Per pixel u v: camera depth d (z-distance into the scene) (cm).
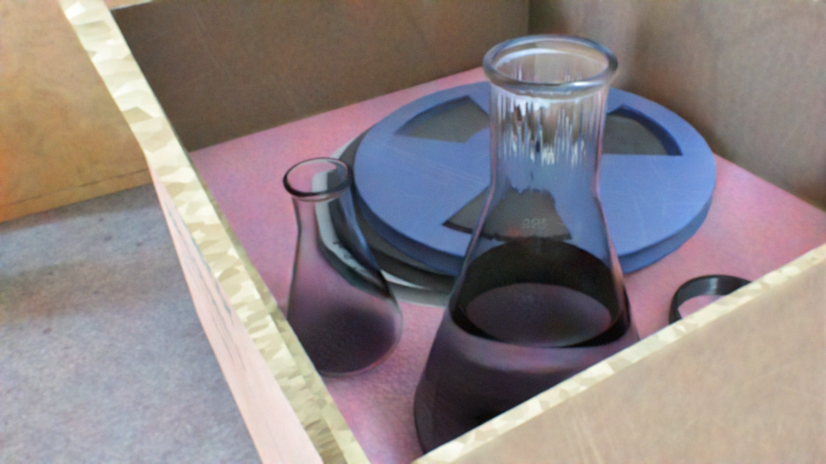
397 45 49.5
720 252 33.9
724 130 40.6
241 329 25.8
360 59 48.5
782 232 34.9
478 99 40.7
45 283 57.7
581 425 15.8
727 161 40.6
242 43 43.9
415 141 37.2
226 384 47.7
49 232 63.6
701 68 40.7
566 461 15.8
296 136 46.0
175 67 42.6
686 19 40.6
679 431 17.3
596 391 15.9
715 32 39.0
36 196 65.5
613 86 47.9
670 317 29.8
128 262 59.3
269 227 37.8
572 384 15.8
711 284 31.1
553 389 15.8
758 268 32.8
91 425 45.5
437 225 30.9
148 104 8.3
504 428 15.0
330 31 46.4
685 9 40.4
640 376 16.4
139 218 64.6
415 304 32.1
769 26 36.0
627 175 33.3
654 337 16.8
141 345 51.2
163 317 53.5
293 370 11.6
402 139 37.4
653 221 30.2
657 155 34.6
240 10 42.8
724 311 17.3
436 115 39.8
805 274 18.3
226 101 45.3
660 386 16.7
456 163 35.1
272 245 36.5
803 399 19.2
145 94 8.2
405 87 51.6
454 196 32.7
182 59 42.6
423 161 35.4
